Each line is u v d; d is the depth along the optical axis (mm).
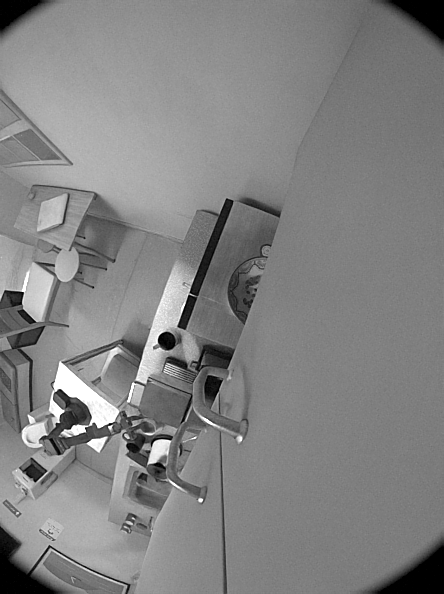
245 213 628
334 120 126
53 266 1665
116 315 1793
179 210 1072
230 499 78
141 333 1784
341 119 108
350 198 87
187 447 850
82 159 679
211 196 797
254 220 626
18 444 1165
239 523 53
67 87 229
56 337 1777
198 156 546
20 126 332
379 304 51
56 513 633
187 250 904
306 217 163
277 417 89
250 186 628
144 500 855
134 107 354
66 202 1079
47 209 1071
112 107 349
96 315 1792
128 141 523
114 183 911
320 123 178
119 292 1805
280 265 208
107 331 1784
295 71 173
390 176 51
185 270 899
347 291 73
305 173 209
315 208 144
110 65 192
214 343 882
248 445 103
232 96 283
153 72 232
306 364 86
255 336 208
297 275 145
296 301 130
